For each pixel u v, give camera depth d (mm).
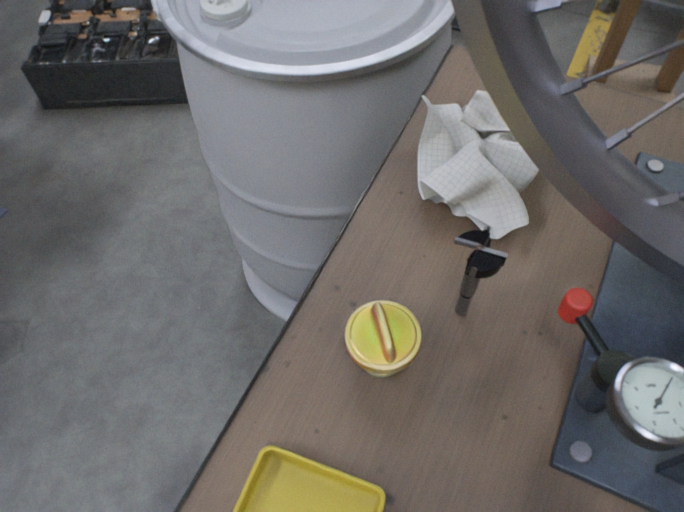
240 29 812
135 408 1282
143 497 1180
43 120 1782
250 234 1117
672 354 410
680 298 434
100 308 1420
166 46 1747
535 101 320
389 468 380
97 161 1685
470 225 484
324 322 438
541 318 436
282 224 1026
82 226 1558
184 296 1433
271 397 408
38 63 1716
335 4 827
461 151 465
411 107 868
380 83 801
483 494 370
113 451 1232
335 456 385
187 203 1593
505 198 461
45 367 1340
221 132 898
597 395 368
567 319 381
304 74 740
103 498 1181
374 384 411
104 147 1715
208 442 1238
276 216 1010
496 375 413
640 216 354
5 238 1542
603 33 1946
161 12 816
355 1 830
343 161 884
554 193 501
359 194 957
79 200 1607
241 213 1071
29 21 2057
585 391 378
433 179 460
